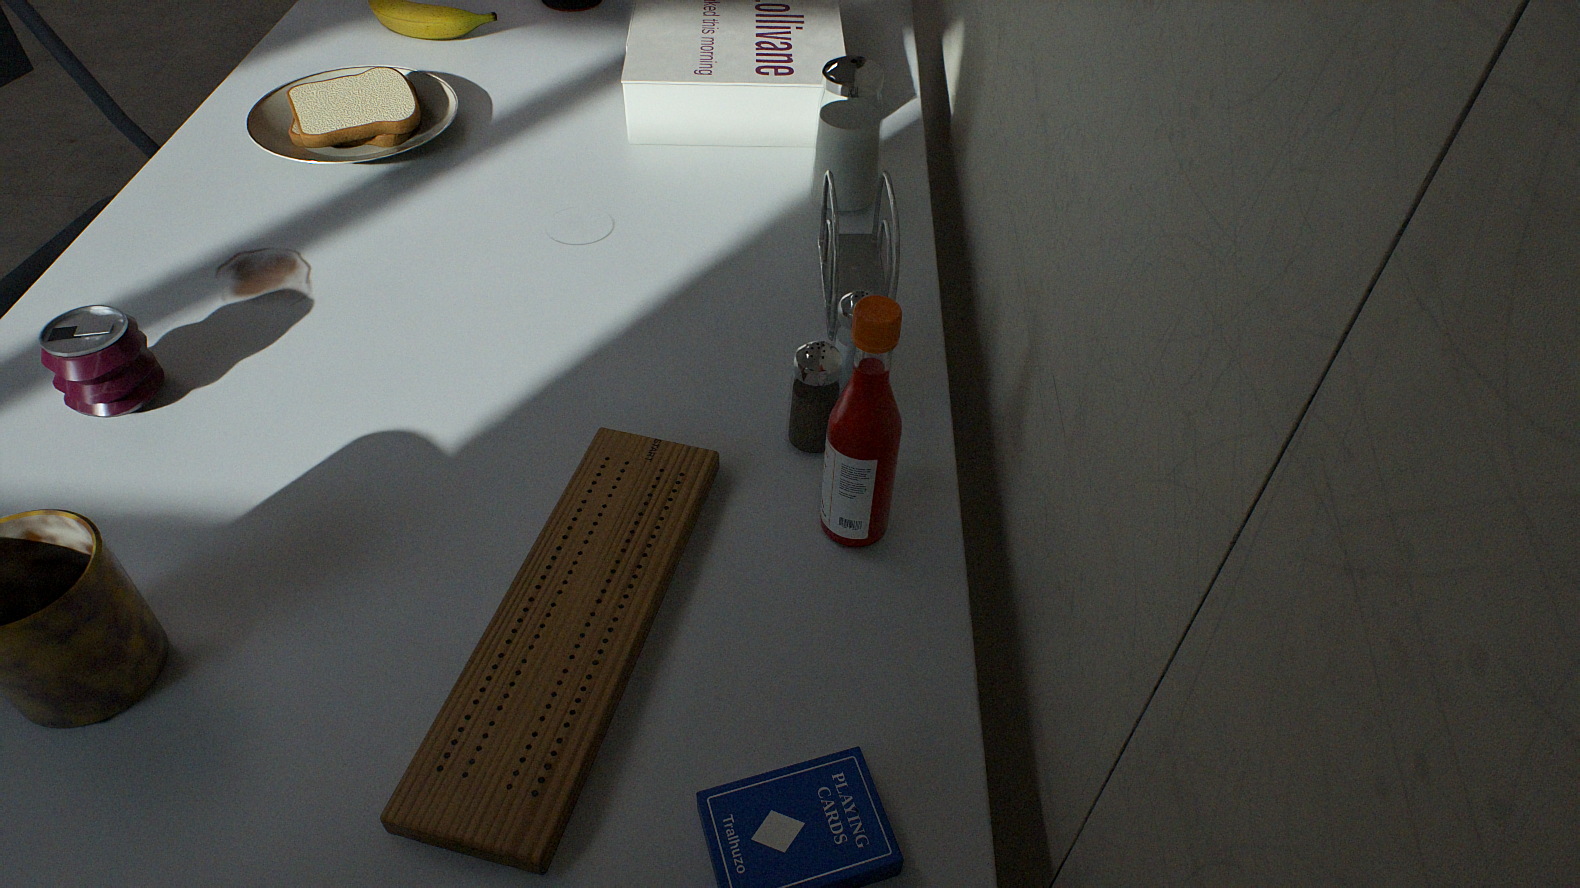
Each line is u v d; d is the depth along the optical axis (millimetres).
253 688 594
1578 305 207
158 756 563
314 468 714
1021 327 734
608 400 773
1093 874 503
